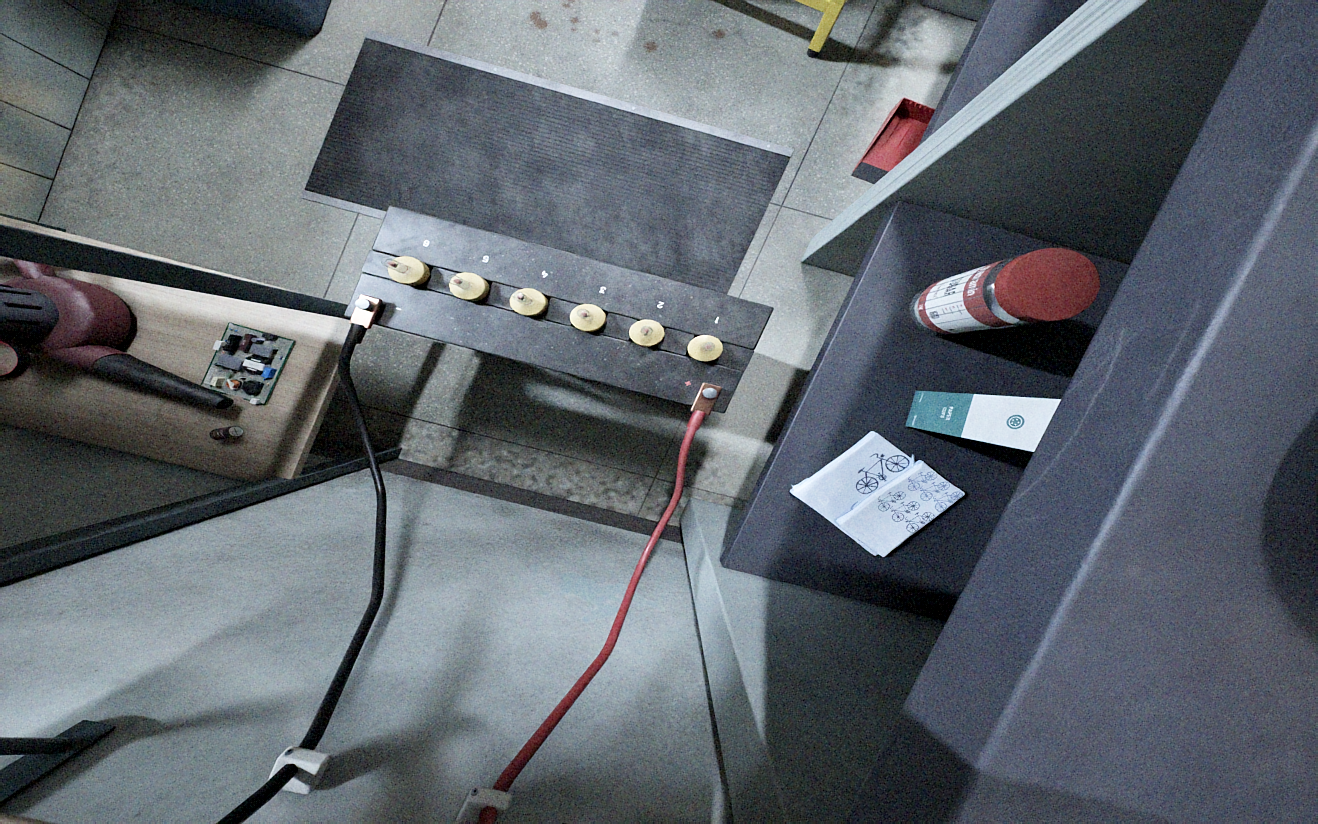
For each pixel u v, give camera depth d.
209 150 0.921
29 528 0.462
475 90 0.923
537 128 0.931
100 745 0.283
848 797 0.299
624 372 0.528
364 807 0.286
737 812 0.321
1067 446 0.166
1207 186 0.159
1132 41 0.316
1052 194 0.510
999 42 0.594
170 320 0.653
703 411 0.520
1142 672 0.145
